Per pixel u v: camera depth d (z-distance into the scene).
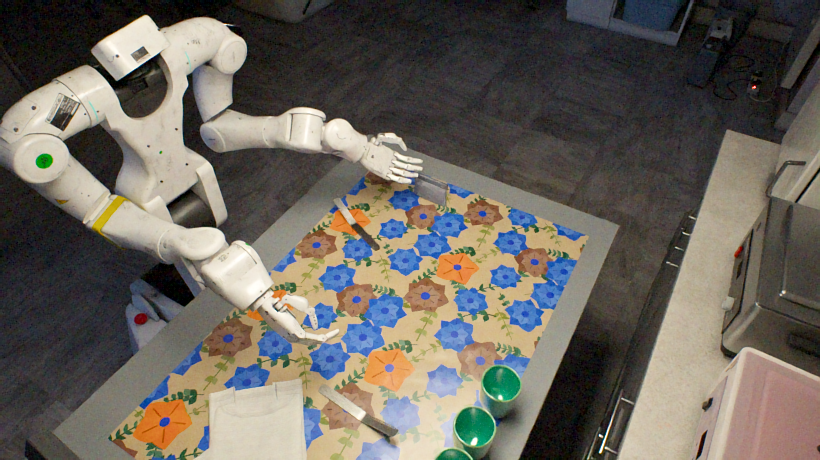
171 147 1.213
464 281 1.345
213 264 1.005
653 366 1.113
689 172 2.898
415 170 1.419
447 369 1.177
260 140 1.337
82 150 2.992
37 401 1.979
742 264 1.187
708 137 3.114
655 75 3.582
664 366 1.113
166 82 1.131
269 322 1.051
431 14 4.185
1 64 2.583
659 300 1.669
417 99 3.367
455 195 1.563
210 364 1.182
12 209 2.667
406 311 1.282
